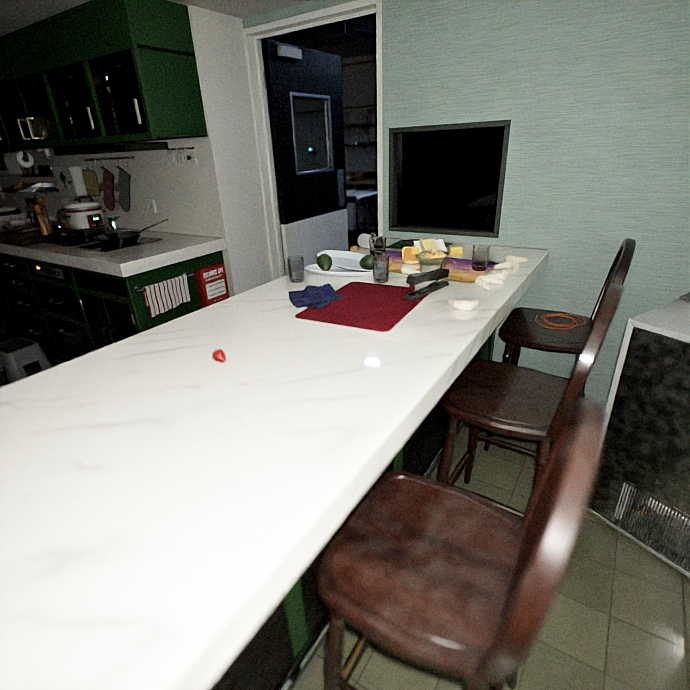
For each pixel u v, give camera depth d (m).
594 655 1.294
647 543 1.581
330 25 4.395
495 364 1.646
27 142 2.941
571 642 1.330
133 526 0.648
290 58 2.815
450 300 1.444
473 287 1.617
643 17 1.618
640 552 1.603
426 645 0.741
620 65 1.703
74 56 2.339
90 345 2.857
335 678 0.981
